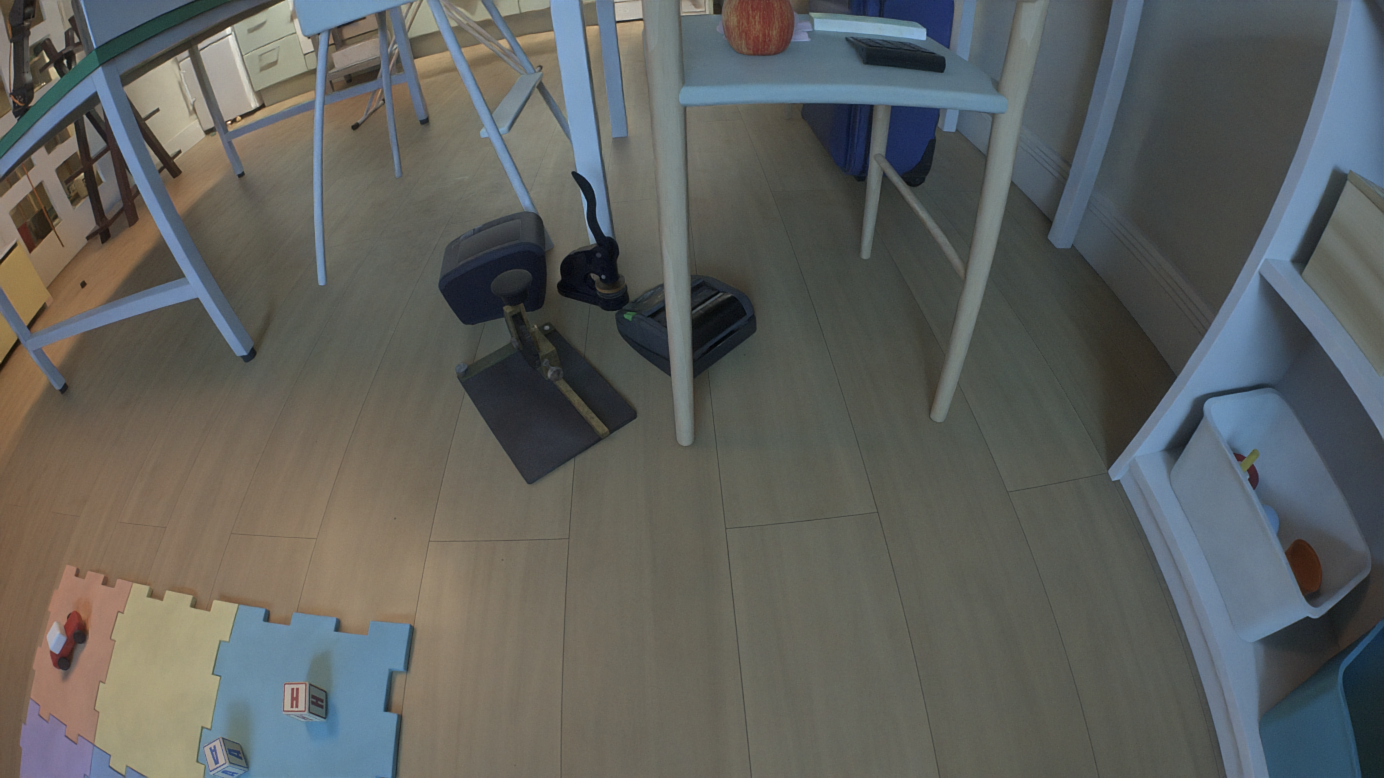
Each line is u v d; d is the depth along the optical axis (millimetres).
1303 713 255
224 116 2650
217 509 673
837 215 1126
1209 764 354
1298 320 423
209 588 579
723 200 1183
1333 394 408
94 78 422
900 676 514
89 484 695
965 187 1225
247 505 681
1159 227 786
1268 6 370
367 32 2587
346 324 967
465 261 848
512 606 590
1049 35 968
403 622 571
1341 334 275
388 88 1173
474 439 760
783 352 850
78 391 905
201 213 1572
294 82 2720
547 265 1044
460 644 556
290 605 575
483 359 855
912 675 513
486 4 1028
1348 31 157
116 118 489
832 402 778
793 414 767
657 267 1017
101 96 450
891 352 841
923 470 690
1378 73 167
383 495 697
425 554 635
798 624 565
